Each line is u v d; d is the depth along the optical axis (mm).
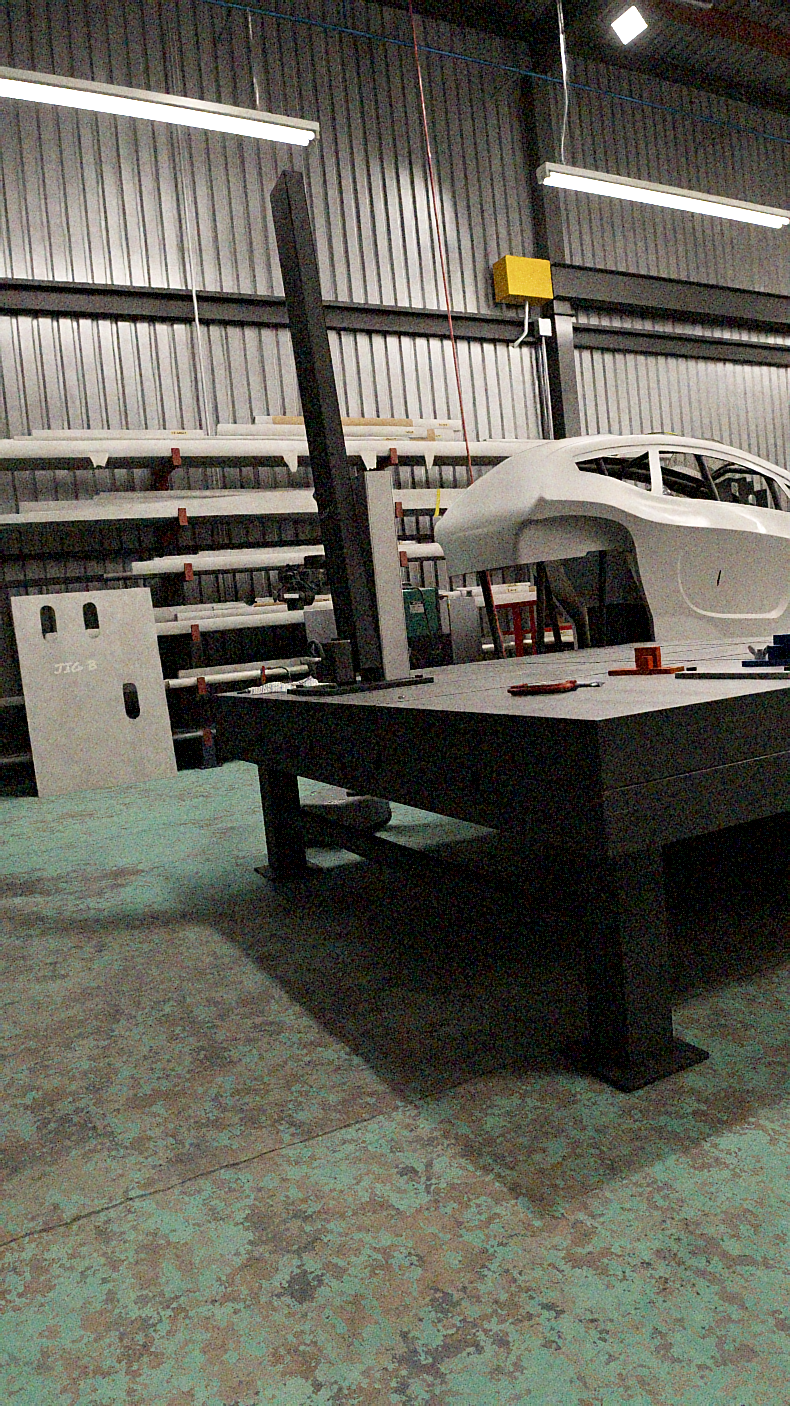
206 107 4811
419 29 7047
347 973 2029
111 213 6012
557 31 7113
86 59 5915
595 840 1301
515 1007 1761
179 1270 1083
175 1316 1004
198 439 5702
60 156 5862
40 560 5905
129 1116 1474
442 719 1653
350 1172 1262
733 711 1391
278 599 3120
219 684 6465
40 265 5817
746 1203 1102
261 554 5919
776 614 4934
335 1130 1377
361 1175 1252
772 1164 1174
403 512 6577
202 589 6388
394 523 2522
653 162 8207
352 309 6846
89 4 5885
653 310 8017
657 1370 863
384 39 6491
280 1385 892
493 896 1809
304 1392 881
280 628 6664
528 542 3992
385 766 1891
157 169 6149
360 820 3341
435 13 7041
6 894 3025
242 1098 1504
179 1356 942
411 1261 1064
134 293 6096
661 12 7279
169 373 6232
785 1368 845
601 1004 1495
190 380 6308
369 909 2489
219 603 5886
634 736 1300
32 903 2880
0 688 5794
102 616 5469
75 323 5954
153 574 5696
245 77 6406
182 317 6198
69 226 5892
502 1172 1226
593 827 1301
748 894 2283
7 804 5052
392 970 2021
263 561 5923
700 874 2496
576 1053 1523
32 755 5316
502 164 7457
